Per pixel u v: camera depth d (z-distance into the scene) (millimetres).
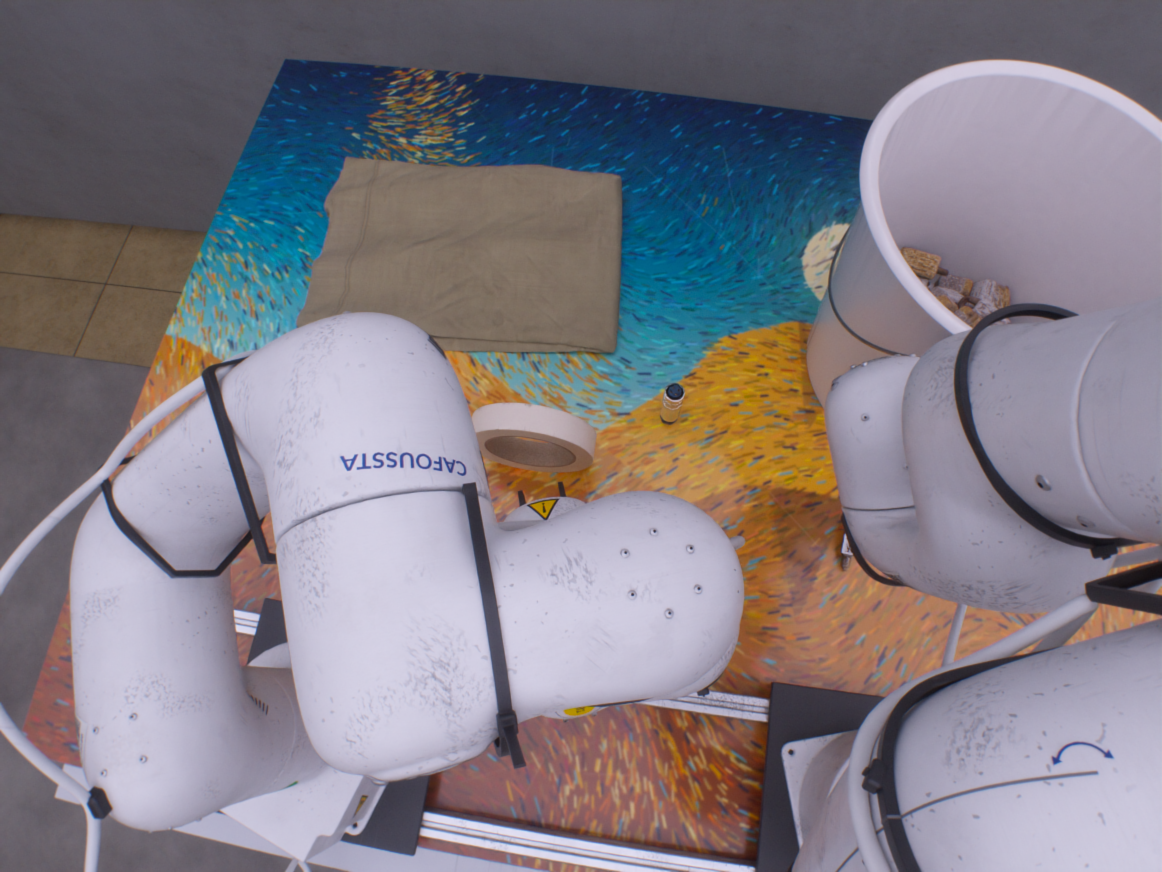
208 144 1461
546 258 735
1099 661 163
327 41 1160
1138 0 867
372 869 553
